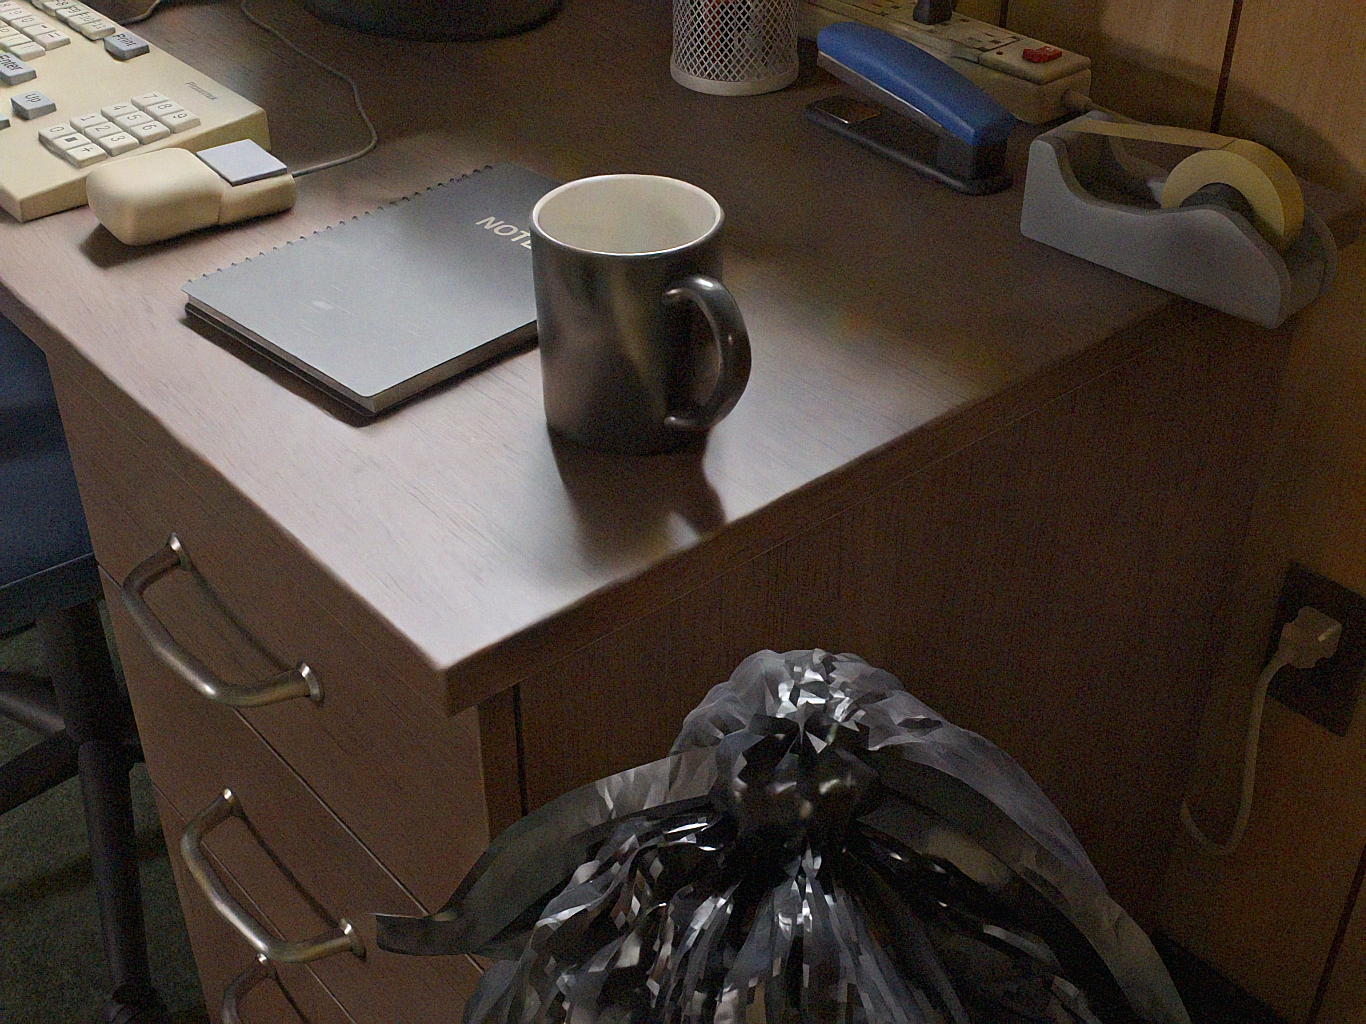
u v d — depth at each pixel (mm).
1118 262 849
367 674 713
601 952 356
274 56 1106
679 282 665
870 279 848
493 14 1145
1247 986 1338
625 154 976
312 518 677
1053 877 355
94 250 873
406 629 619
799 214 910
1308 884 1247
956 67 1033
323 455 714
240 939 1058
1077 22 1117
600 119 1019
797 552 731
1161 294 836
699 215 711
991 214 911
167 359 781
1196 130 976
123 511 901
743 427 734
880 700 414
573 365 692
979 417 761
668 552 659
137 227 860
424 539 665
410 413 742
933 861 365
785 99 1046
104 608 1831
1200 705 1114
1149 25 1075
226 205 884
